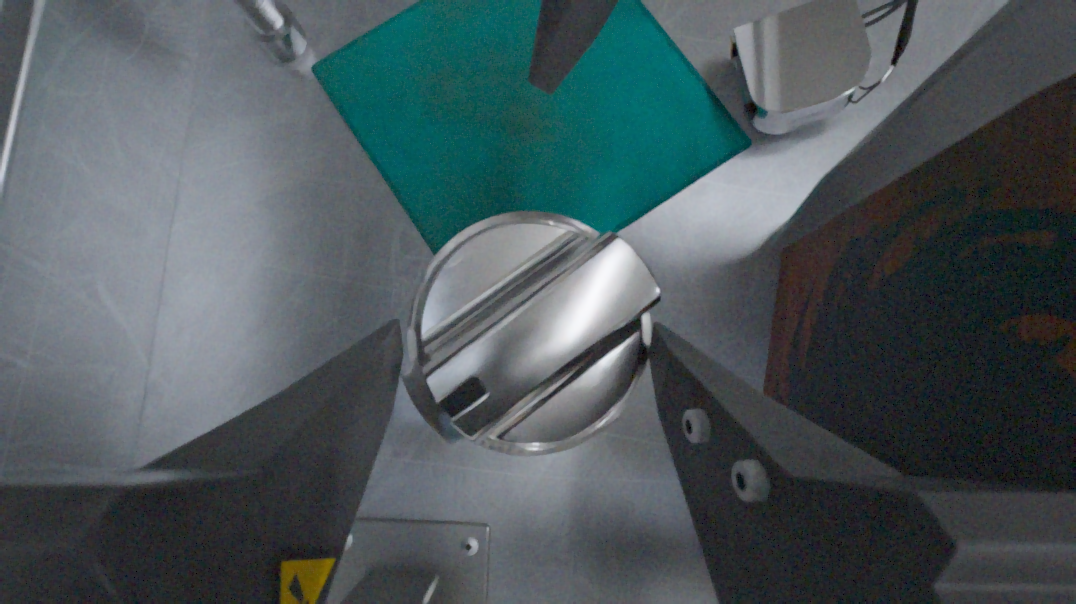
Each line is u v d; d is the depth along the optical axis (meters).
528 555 0.286
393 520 0.286
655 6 0.340
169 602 0.057
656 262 0.312
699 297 0.308
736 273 0.310
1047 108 0.148
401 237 0.316
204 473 0.065
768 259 0.311
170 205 0.318
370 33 0.338
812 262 0.270
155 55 0.302
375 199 0.321
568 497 0.291
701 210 0.317
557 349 0.100
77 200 0.255
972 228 0.166
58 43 0.242
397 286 0.311
